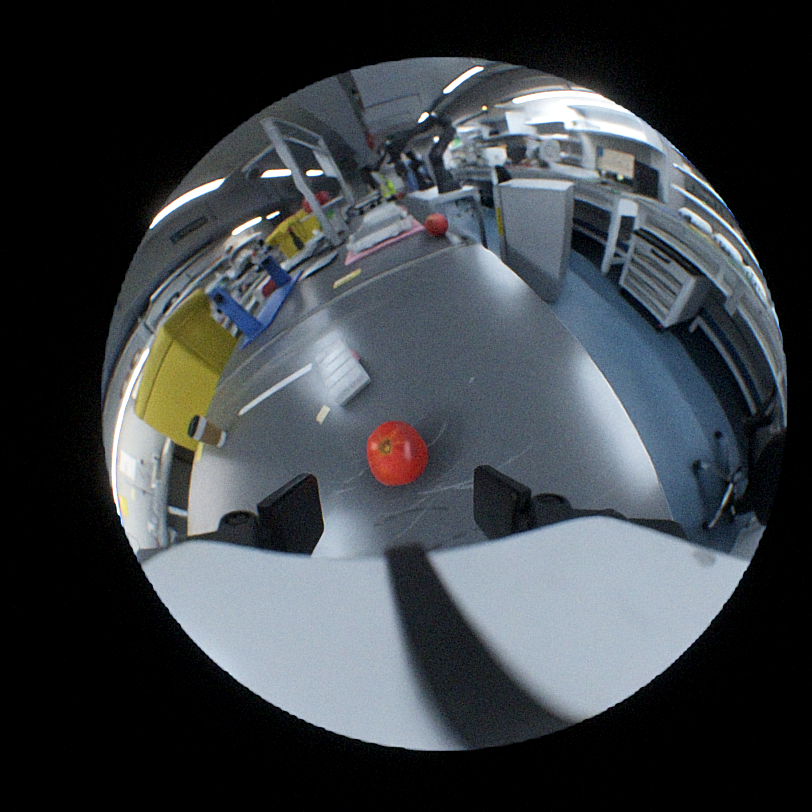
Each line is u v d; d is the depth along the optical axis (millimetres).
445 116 561
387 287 431
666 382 886
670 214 457
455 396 249
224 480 308
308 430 291
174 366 535
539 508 55
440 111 2107
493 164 1900
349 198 1374
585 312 1287
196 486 347
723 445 557
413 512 199
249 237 2393
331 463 252
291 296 688
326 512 220
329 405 302
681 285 656
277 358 445
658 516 125
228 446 355
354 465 241
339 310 447
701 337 884
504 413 223
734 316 498
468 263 395
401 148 795
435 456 221
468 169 2542
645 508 134
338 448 260
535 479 184
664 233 602
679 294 702
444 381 264
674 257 599
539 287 1351
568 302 1371
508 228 1074
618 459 166
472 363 266
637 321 1132
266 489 262
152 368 404
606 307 1261
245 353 586
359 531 201
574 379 218
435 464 217
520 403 224
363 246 602
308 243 1333
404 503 205
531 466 190
